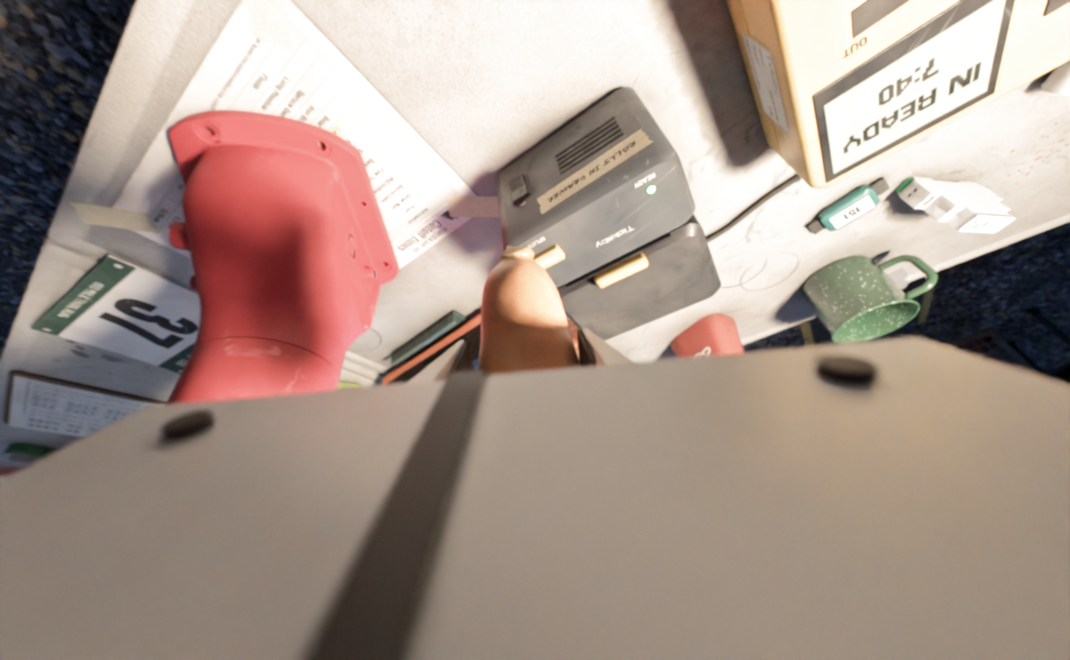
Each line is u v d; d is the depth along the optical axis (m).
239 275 0.284
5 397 0.571
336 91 0.278
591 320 0.365
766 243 0.444
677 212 0.266
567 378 0.056
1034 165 0.386
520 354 0.130
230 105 0.280
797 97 0.238
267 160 0.287
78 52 0.828
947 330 2.174
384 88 0.280
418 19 0.249
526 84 0.286
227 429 0.053
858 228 0.437
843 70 0.227
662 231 0.279
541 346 0.131
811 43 0.214
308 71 0.267
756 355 0.056
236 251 0.280
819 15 0.204
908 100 0.244
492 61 0.272
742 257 0.460
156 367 0.542
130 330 0.468
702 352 0.547
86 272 0.396
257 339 0.280
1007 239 0.474
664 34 0.268
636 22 0.261
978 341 2.216
